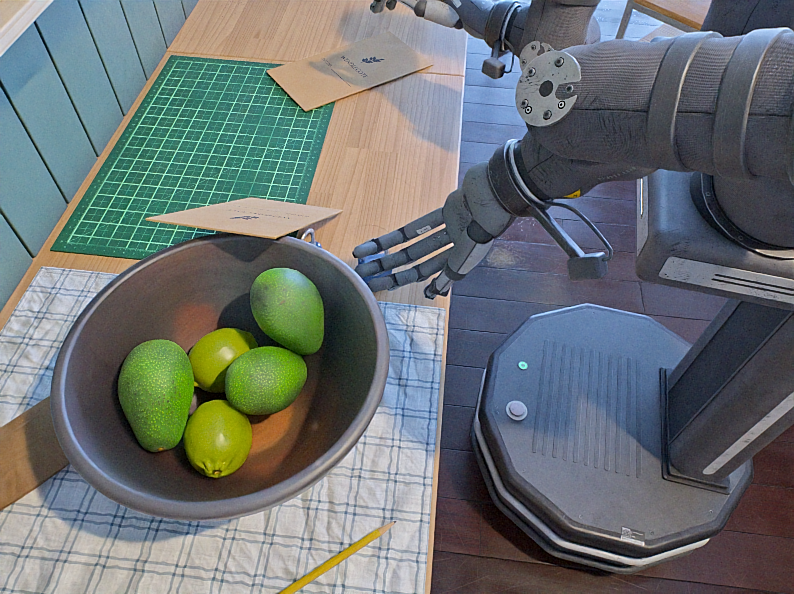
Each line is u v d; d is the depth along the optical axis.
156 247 0.753
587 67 0.354
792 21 0.741
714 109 0.304
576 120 0.361
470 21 0.789
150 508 0.423
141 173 0.836
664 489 1.239
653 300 1.866
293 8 1.132
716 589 1.360
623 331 1.481
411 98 0.965
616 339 1.466
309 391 0.609
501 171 0.474
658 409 1.352
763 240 0.632
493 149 2.297
